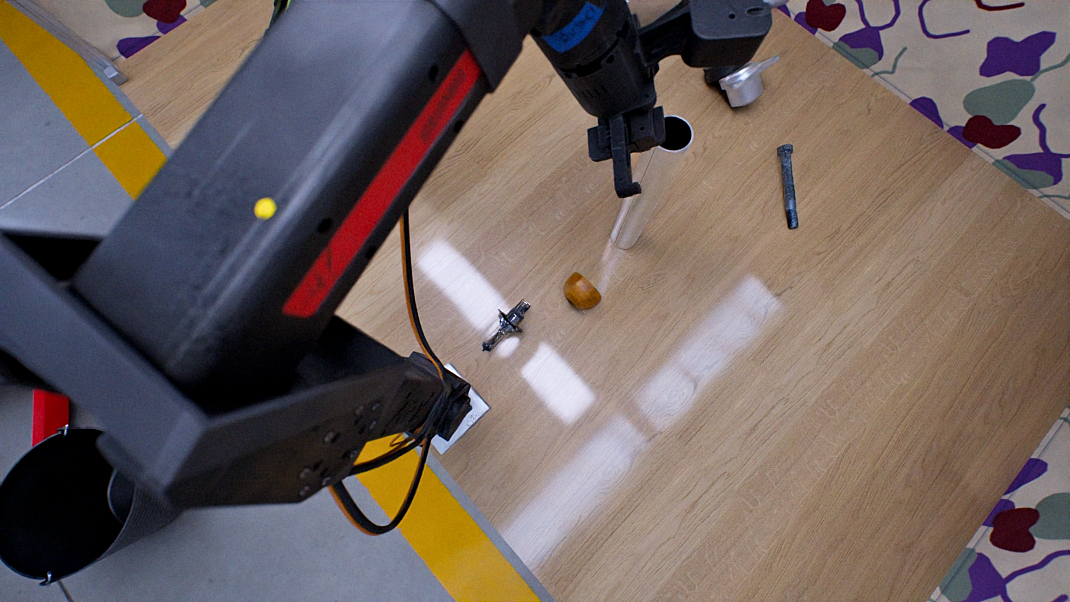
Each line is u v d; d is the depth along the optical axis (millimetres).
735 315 598
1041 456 543
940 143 666
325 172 121
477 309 599
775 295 605
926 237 627
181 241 119
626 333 591
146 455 102
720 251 621
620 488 542
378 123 126
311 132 122
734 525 532
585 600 511
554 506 537
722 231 629
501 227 630
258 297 120
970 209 639
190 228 119
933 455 553
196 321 115
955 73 612
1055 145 587
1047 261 619
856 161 658
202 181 121
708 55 256
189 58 701
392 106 127
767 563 522
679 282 610
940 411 567
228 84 127
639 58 268
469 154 660
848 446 555
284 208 119
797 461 551
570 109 680
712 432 559
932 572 520
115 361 104
